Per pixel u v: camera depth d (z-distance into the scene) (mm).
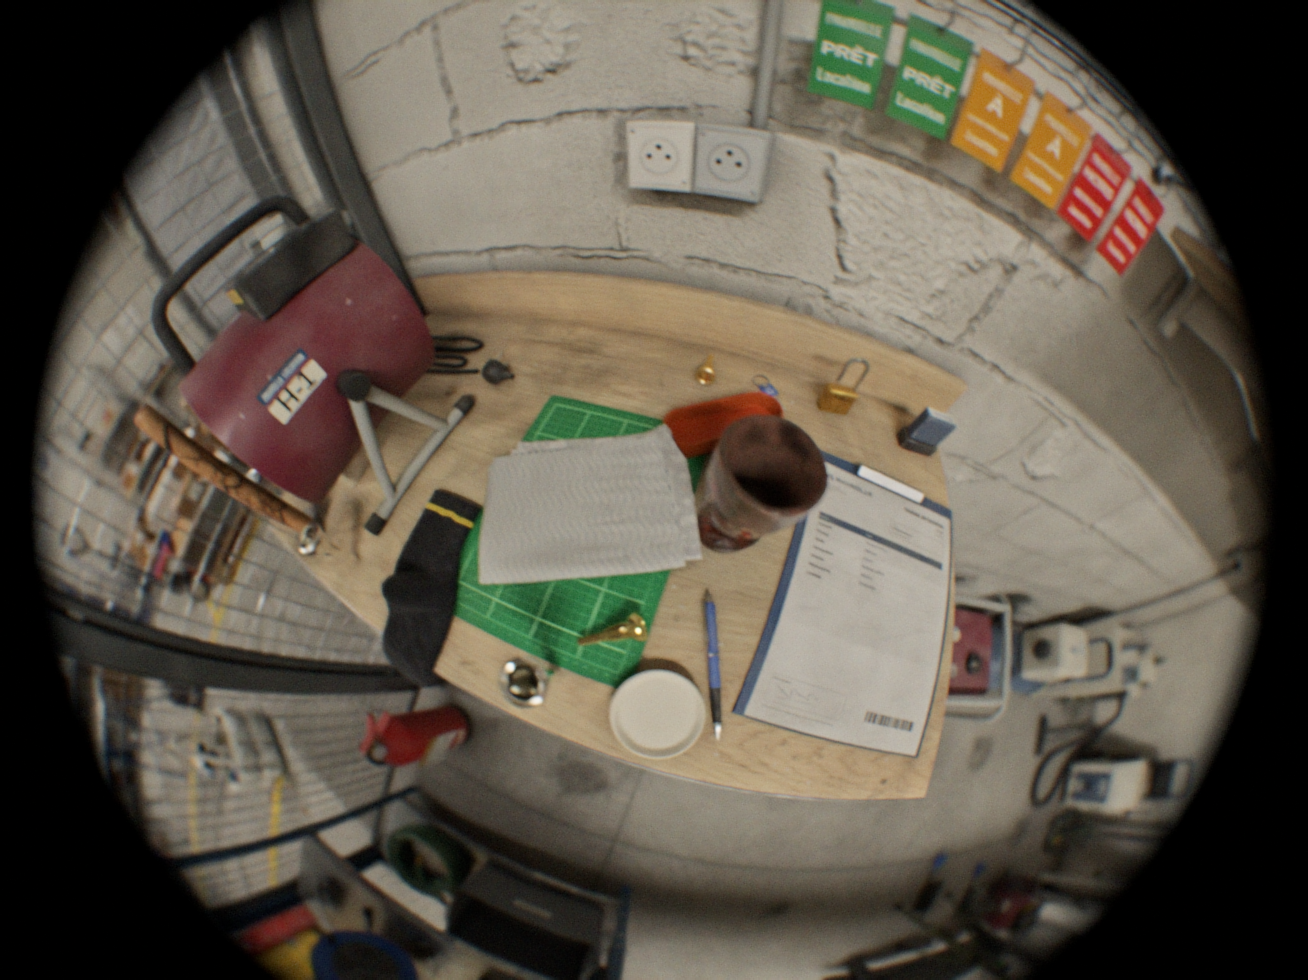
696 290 400
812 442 233
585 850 705
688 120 216
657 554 311
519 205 350
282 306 153
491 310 516
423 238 415
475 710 932
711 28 113
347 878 227
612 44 141
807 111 172
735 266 371
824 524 335
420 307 559
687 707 251
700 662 277
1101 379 199
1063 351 222
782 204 277
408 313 257
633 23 117
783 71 140
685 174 252
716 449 238
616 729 237
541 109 219
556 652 277
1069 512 414
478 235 404
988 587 849
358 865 383
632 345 473
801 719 244
